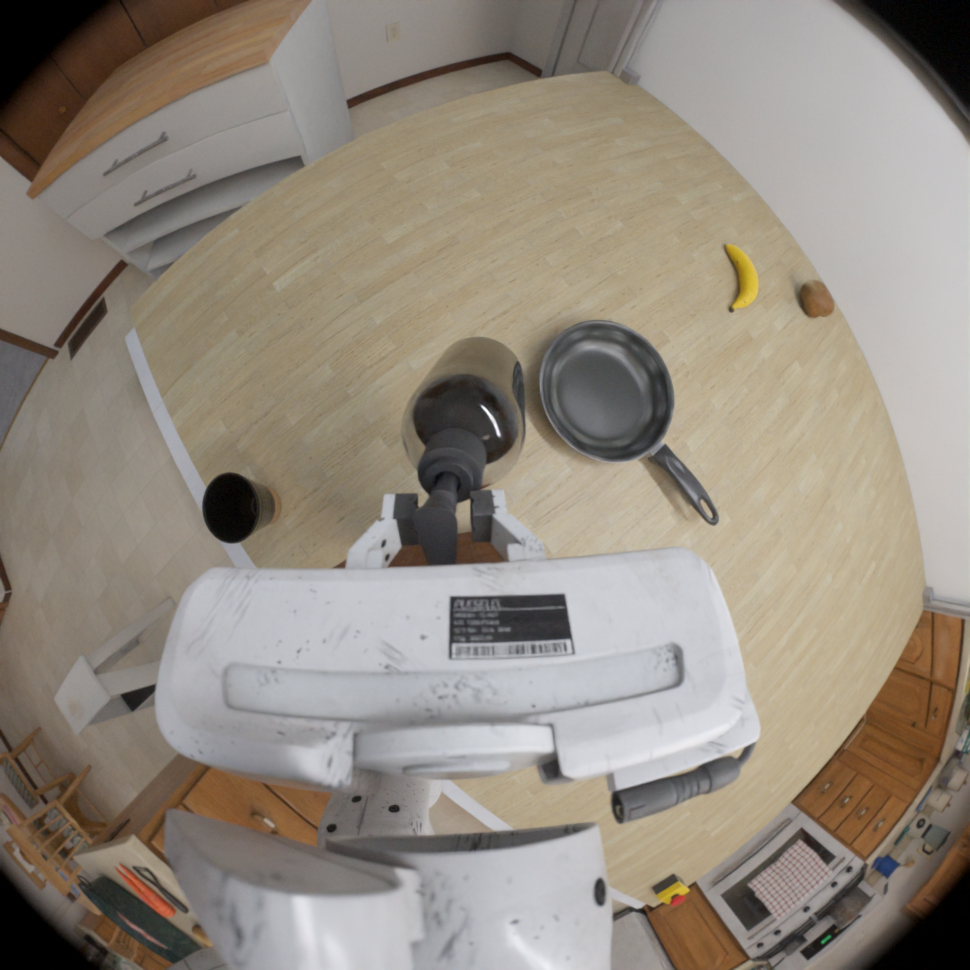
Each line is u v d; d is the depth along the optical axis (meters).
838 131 0.280
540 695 0.098
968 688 0.486
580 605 0.117
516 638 0.109
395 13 0.729
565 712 0.092
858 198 0.362
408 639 0.107
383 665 0.101
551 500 0.527
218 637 0.100
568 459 0.530
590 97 0.551
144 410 1.128
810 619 0.576
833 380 0.590
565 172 0.539
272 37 0.288
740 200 0.579
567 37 0.942
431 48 1.037
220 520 0.413
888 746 1.020
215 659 0.095
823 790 1.162
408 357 0.512
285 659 0.099
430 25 0.875
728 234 0.570
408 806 0.223
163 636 1.124
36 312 0.774
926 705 0.747
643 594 0.120
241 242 0.487
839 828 0.860
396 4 0.674
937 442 0.483
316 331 0.500
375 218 0.508
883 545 0.607
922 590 0.641
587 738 0.086
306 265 0.498
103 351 1.098
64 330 1.007
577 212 0.539
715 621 0.110
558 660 0.104
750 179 0.572
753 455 0.561
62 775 0.951
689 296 0.554
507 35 1.089
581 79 0.552
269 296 0.493
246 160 0.588
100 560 1.093
